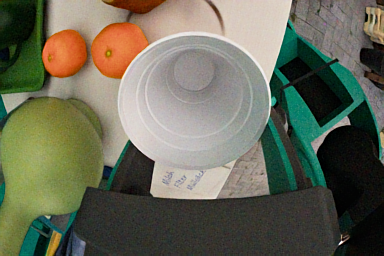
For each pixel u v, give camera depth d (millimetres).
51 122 94
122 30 95
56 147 92
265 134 80
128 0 67
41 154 79
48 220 222
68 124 111
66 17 102
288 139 61
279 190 56
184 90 168
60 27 108
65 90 161
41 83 128
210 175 266
